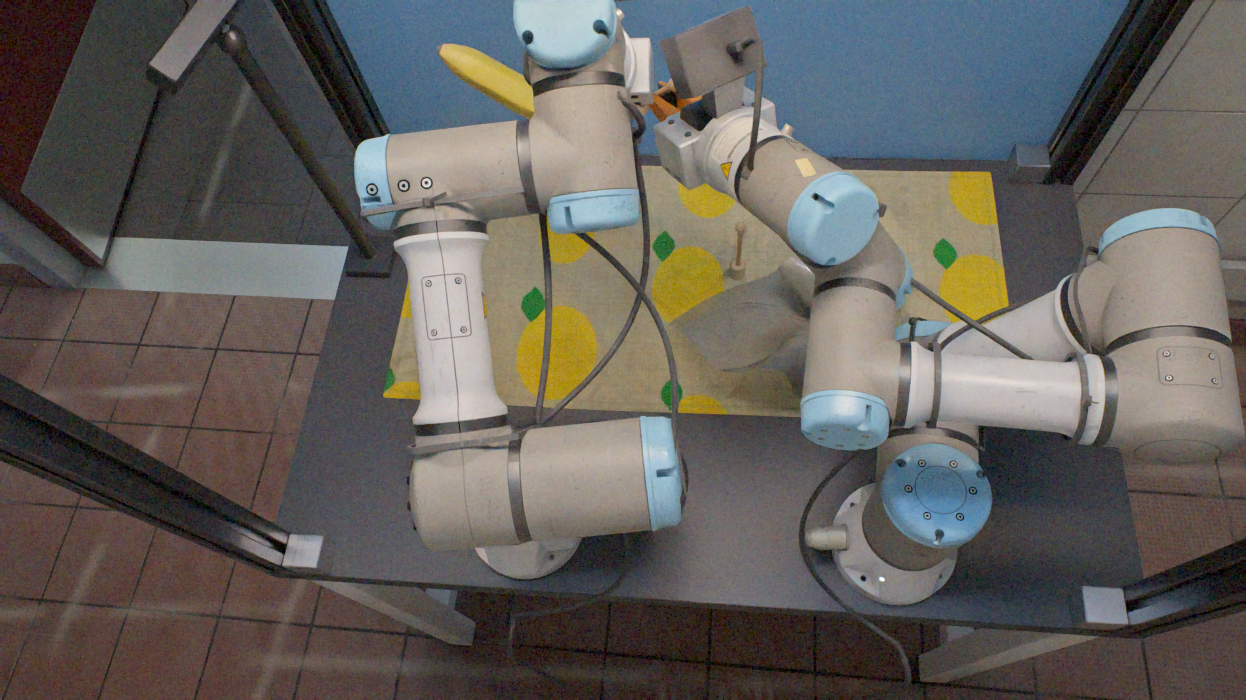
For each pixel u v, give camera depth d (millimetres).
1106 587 831
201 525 759
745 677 1573
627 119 546
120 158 2174
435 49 1009
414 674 1621
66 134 1985
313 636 1668
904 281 651
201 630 1690
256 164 2216
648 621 1631
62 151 1970
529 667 977
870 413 576
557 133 531
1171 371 538
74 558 1778
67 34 1997
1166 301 559
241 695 1629
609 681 1588
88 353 1999
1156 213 590
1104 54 917
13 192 1824
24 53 1864
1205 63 1127
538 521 528
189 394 1929
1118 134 1262
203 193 2187
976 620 859
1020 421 571
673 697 1567
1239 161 1290
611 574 909
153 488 705
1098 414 546
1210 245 577
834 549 861
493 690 1597
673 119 690
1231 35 1082
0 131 1793
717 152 645
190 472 1844
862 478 933
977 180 1093
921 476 721
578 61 513
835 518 897
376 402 1021
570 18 504
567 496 522
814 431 596
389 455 989
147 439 1887
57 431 596
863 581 879
